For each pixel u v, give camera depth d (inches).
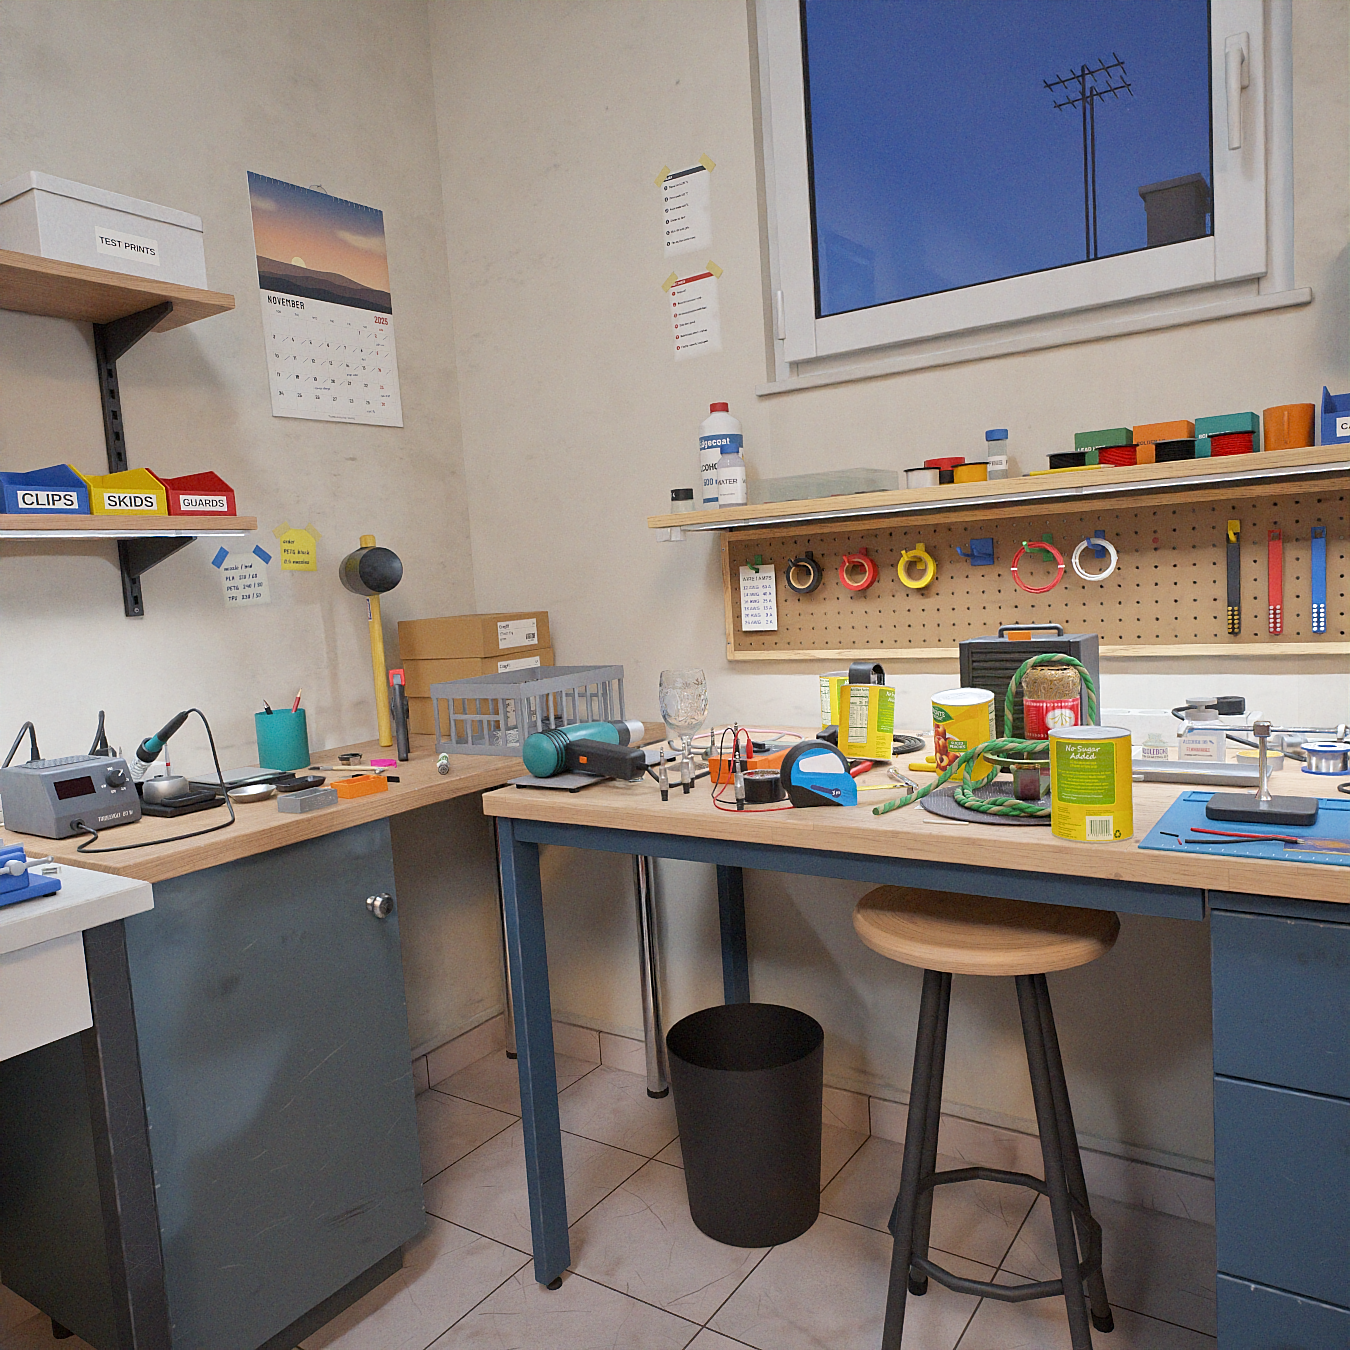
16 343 60.82
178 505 60.52
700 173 74.07
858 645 70.45
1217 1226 39.49
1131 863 38.58
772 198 72.53
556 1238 60.45
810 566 70.35
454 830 89.00
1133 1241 61.54
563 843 55.56
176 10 68.76
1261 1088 38.10
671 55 74.31
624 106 76.95
